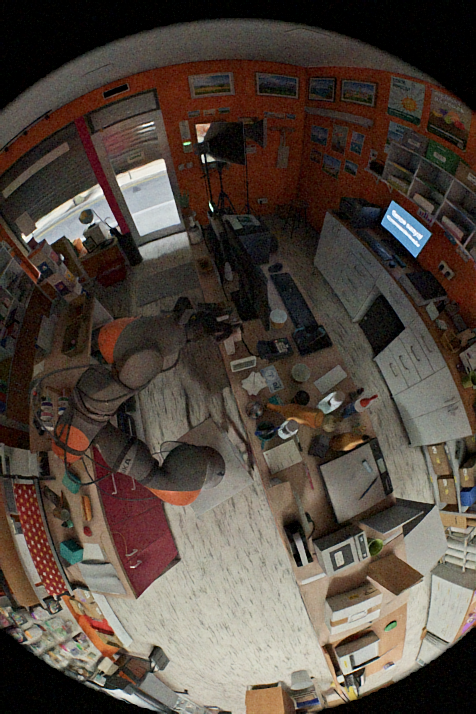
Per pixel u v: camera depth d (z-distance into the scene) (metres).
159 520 1.403
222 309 0.590
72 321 1.328
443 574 0.756
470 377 0.931
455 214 0.766
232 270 1.322
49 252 1.178
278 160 2.195
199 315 0.558
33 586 0.287
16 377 1.681
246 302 1.215
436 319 1.187
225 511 1.601
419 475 1.524
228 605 1.190
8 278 1.797
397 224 1.329
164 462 0.700
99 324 1.793
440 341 1.115
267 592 1.241
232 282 1.300
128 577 0.716
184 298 0.449
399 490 1.505
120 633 0.798
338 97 0.823
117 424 1.560
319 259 2.371
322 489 0.824
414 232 1.196
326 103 1.036
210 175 2.329
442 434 1.179
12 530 0.415
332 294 2.407
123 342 0.404
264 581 1.298
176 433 1.891
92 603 0.913
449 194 0.609
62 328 1.416
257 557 1.410
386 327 1.778
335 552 0.586
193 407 1.978
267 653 0.812
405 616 0.372
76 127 0.852
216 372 2.100
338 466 0.804
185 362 2.162
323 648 0.373
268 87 1.027
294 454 0.889
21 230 1.742
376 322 1.906
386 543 0.662
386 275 1.438
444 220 0.782
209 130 1.074
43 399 1.110
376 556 0.642
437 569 0.908
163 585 1.285
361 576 0.606
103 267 2.660
